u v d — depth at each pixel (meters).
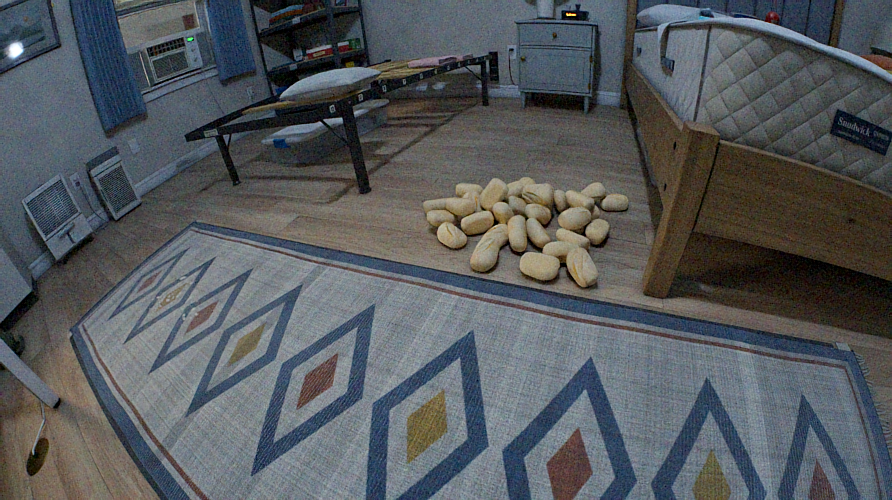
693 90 0.559
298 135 1.552
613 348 0.617
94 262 1.085
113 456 0.411
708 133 0.464
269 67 2.590
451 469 0.463
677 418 0.485
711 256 0.819
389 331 0.691
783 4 1.214
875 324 0.532
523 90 2.053
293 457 0.472
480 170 1.324
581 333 0.653
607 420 0.502
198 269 0.926
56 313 0.785
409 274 0.833
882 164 0.333
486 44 2.277
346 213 1.124
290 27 2.535
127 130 1.529
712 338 0.603
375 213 1.104
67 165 1.156
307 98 1.187
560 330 0.664
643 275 0.756
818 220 0.448
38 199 0.894
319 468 0.460
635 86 1.380
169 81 1.701
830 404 0.420
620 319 0.672
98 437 0.435
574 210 0.866
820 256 0.483
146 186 1.789
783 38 0.325
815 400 0.438
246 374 0.606
